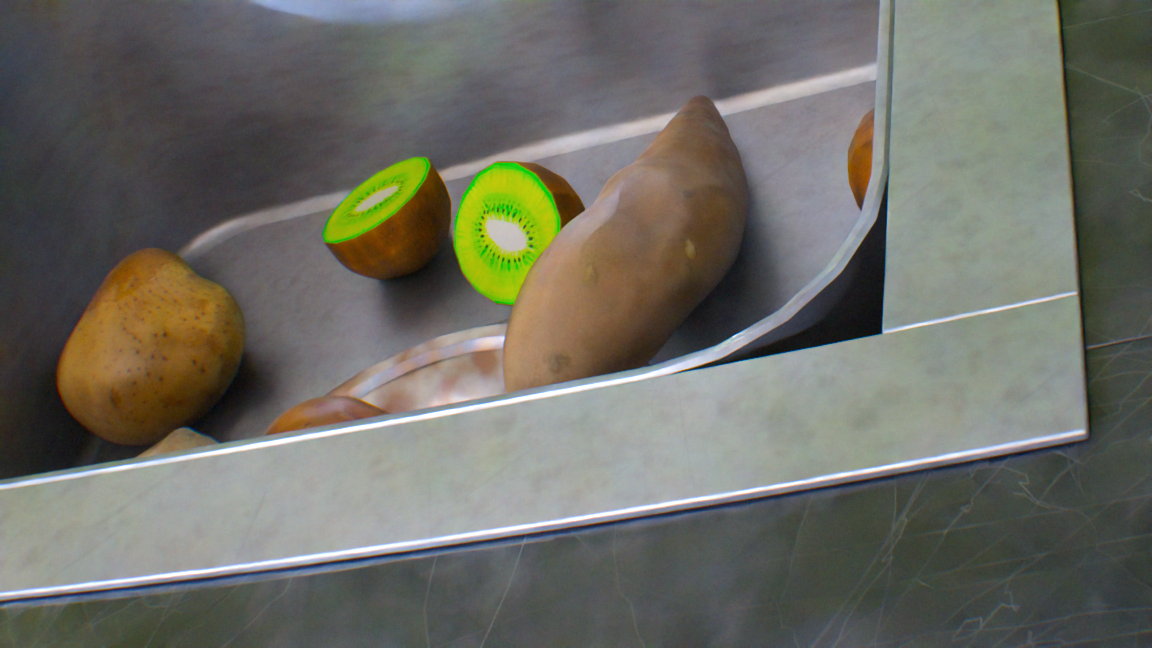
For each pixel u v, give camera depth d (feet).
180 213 2.719
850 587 1.038
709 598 1.069
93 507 1.326
